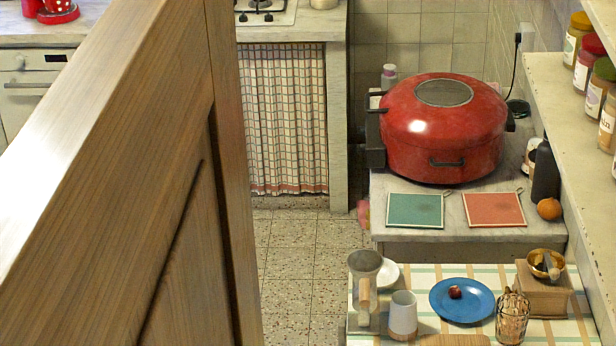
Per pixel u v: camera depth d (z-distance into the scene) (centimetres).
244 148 85.8
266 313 326.6
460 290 219.6
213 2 69.5
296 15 337.9
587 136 163.2
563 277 212.6
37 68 341.3
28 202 37.0
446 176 256.2
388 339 209.9
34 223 35.7
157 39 53.2
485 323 213.6
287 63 339.9
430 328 212.7
